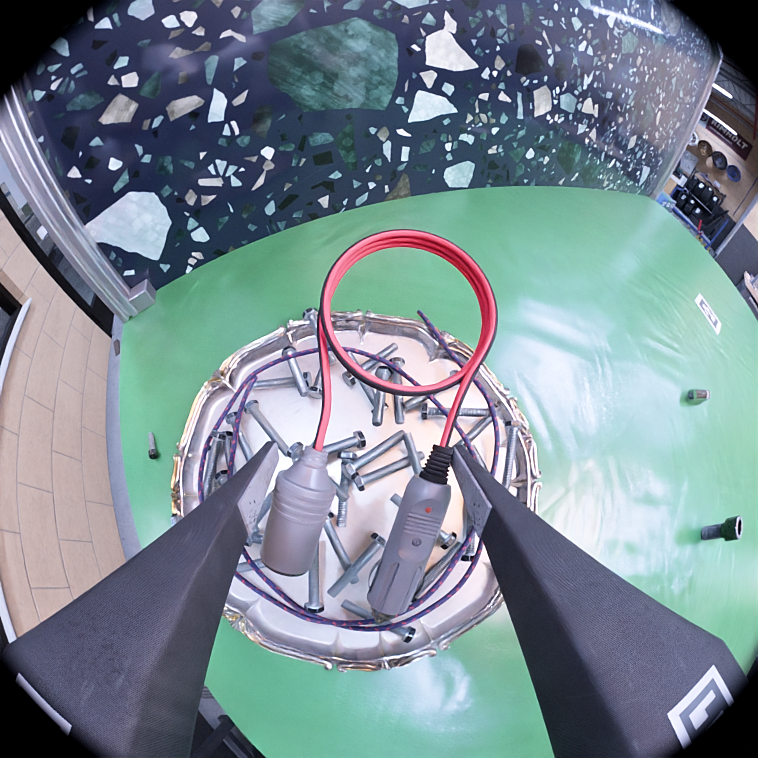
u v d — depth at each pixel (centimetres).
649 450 20.7
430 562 17.1
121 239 20.2
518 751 6.9
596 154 41.3
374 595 9.7
